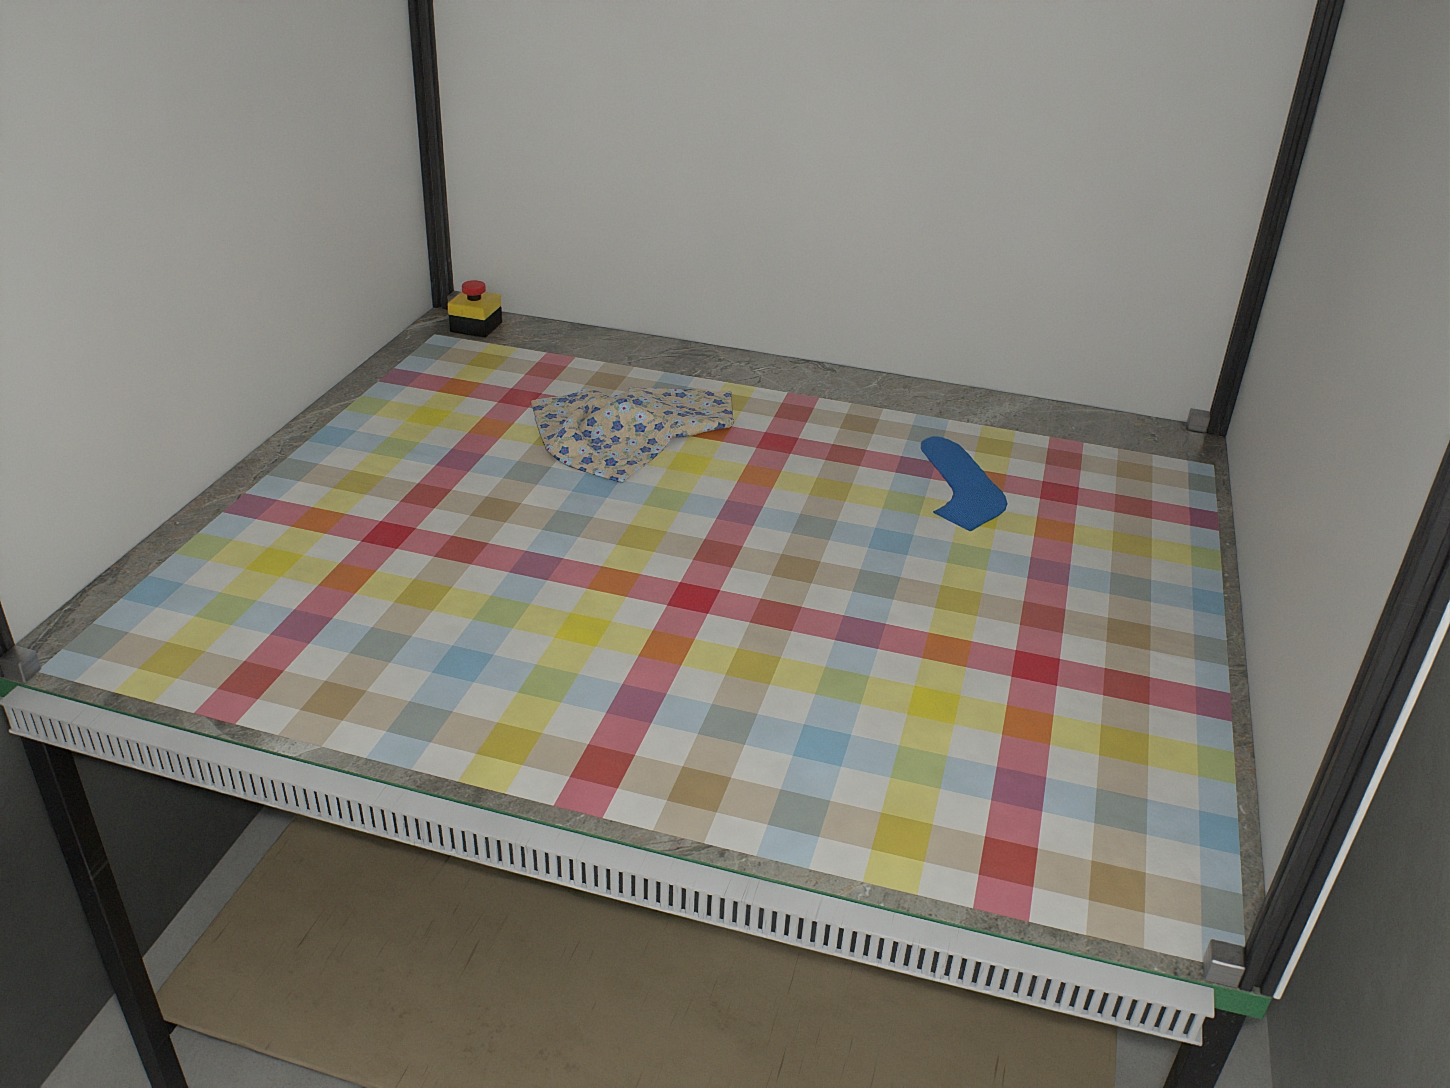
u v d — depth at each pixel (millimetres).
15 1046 1813
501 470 1773
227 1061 1942
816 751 1320
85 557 1495
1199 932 1136
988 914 1148
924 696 1401
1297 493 1377
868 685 1413
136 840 2026
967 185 1893
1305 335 1488
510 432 1865
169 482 1624
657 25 1897
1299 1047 1883
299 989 1796
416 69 2010
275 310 1780
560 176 2071
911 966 1139
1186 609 1560
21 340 1333
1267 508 1527
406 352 2082
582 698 1374
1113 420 1983
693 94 1937
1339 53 1575
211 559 1563
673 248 2082
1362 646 1026
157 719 1317
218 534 1610
